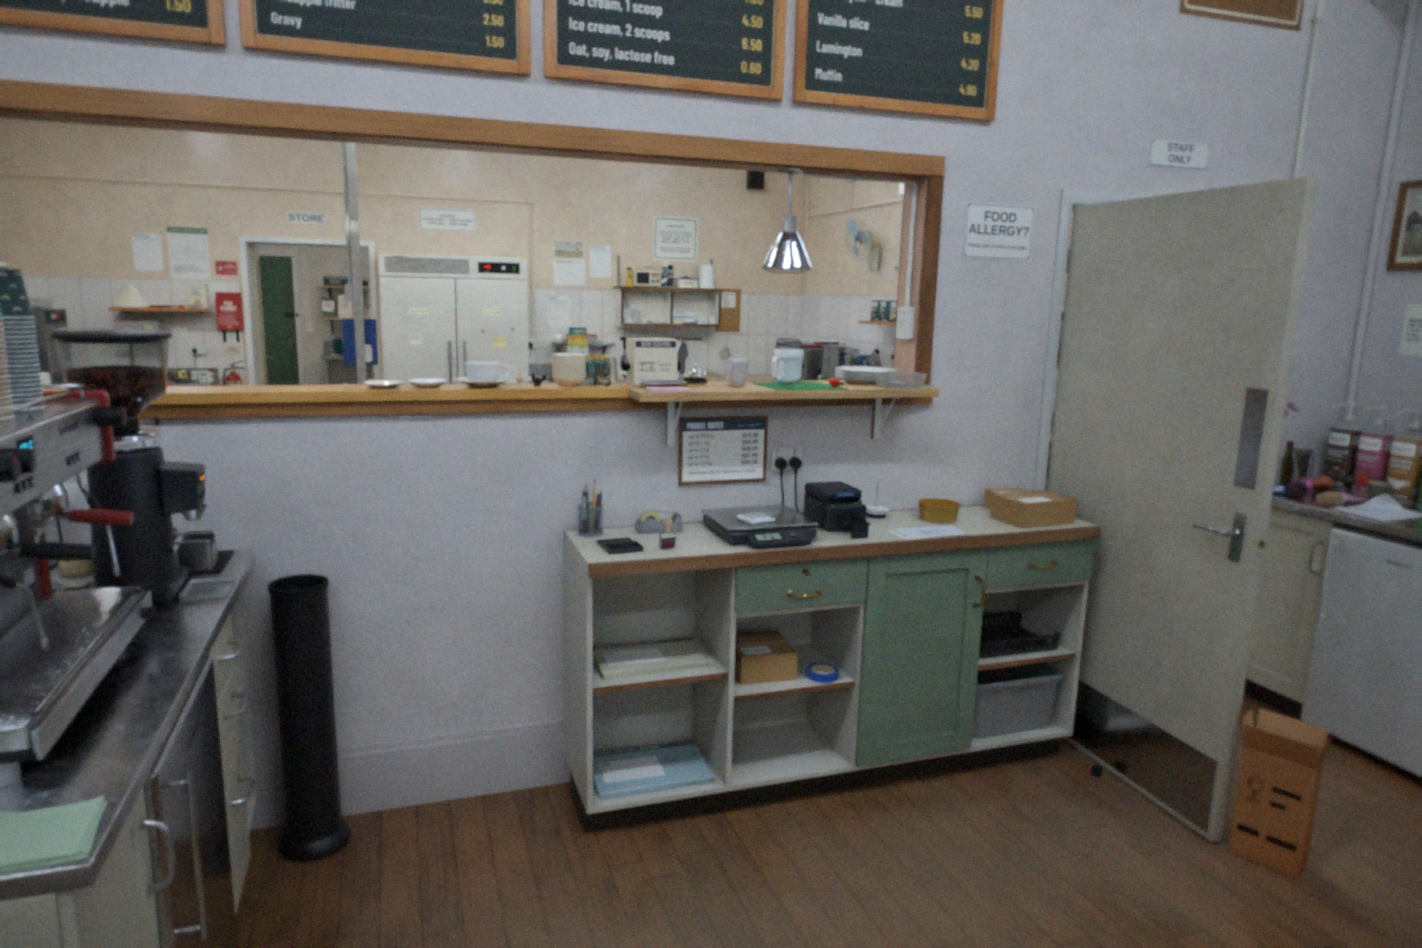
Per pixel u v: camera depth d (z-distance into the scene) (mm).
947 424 3432
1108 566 3313
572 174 8455
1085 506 3419
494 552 2968
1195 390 2909
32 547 1522
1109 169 3449
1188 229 2914
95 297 7425
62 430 1692
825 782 3167
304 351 11251
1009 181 3321
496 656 3036
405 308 7506
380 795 2991
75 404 1804
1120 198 3474
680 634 3211
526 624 3049
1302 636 3714
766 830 2936
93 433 1866
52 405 1782
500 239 8359
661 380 3028
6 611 1771
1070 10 3269
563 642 3103
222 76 2478
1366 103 3794
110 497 2149
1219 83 3537
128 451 2163
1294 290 2578
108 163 7288
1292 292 2578
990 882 2698
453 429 2852
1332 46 3680
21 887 1205
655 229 8798
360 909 2519
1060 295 3470
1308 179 2518
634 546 2786
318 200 7820
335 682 2882
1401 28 3778
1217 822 2897
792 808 3066
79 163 7226
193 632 2054
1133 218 3138
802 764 3123
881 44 3055
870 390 3102
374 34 2568
